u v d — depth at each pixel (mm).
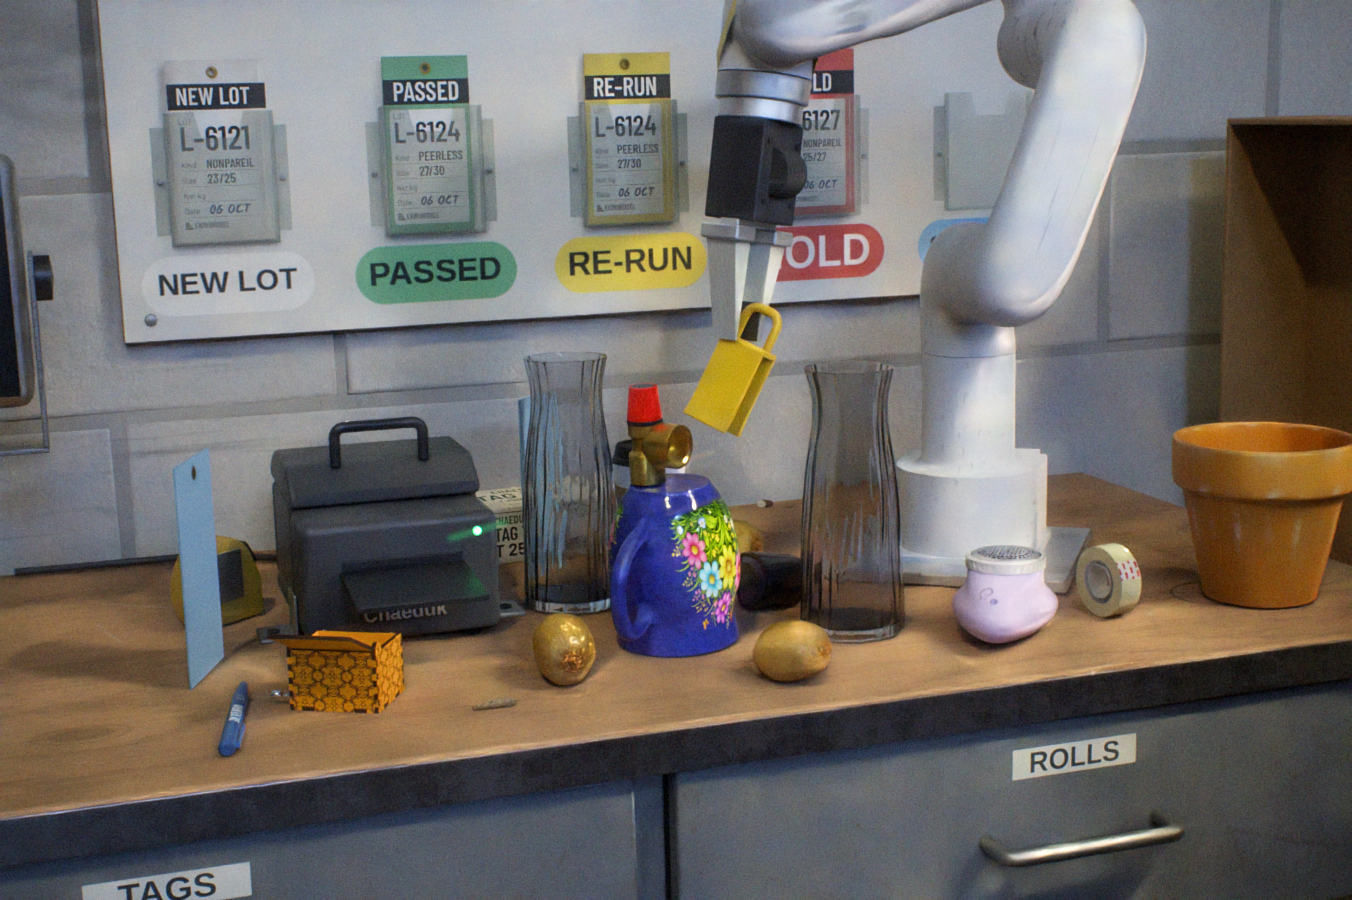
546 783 1205
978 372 1571
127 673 1373
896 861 1308
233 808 1143
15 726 1261
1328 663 1385
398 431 1791
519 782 1199
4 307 1403
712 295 1525
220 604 1481
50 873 1124
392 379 1779
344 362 1764
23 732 1248
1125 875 1371
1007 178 1464
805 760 1271
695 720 1238
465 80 1729
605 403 1851
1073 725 1334
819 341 1911
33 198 1651
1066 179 1452
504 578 1620
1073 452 2028
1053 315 1991
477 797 1192
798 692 1290
